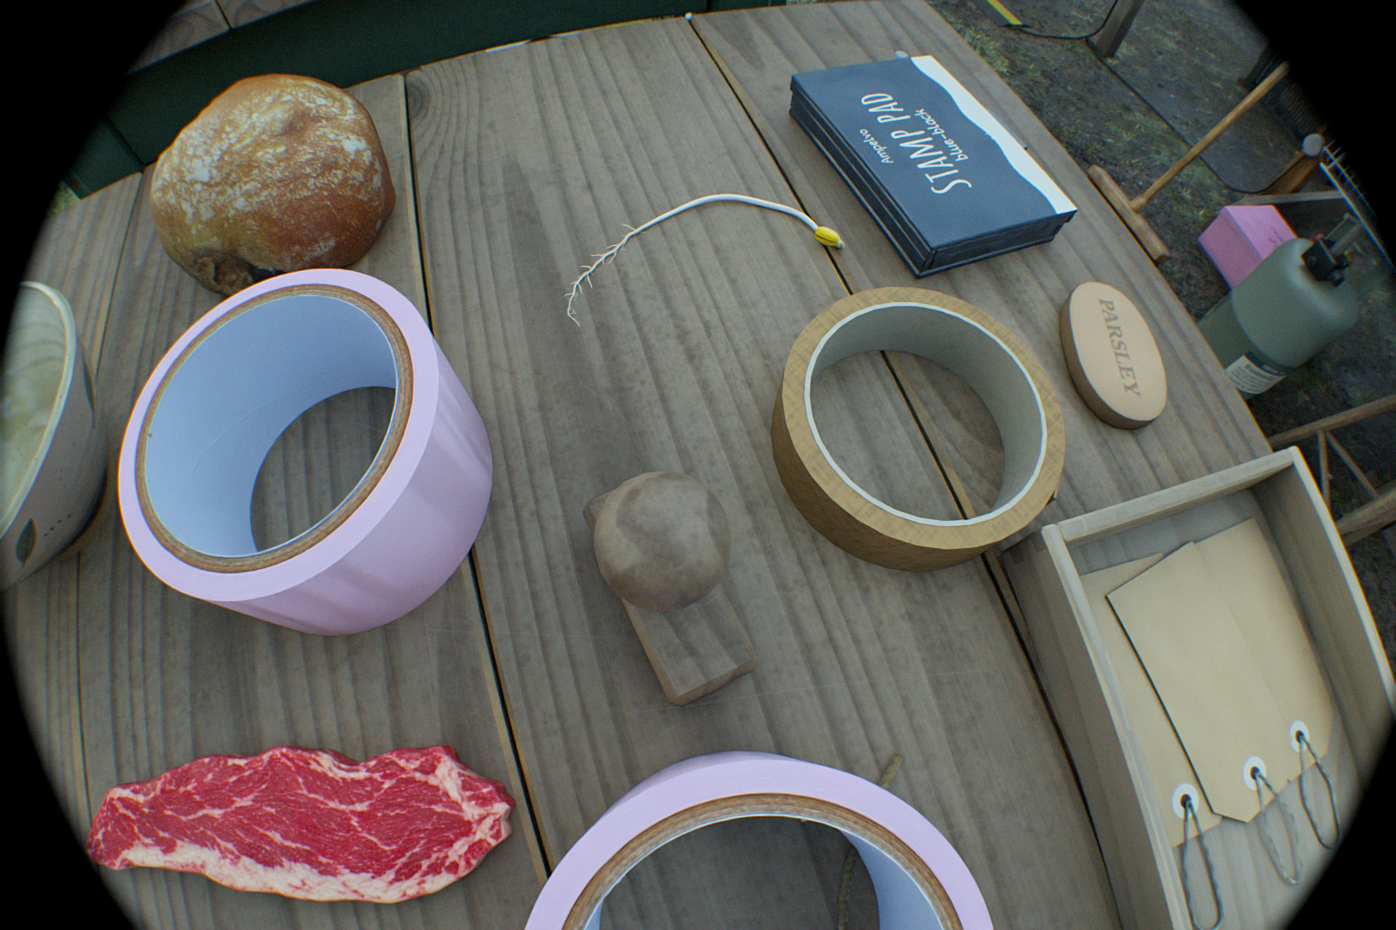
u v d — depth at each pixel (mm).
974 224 216
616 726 167
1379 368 1359
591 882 109
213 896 140
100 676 160
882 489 196
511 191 239
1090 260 241
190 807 140
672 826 114
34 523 130
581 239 230
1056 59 1758
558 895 108
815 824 159
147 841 135
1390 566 1124
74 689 158
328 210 194
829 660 176
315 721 162
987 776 165
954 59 293
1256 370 1109
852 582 185
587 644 175
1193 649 174
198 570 127
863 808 116
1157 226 1467
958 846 157
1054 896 152
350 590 144
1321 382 1313
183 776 143
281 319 162
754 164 249
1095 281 236
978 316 193
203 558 129
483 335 212
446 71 272
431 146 249
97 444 157
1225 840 153
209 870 135
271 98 177
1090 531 165
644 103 263
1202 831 153
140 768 151
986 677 175
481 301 217
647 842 112
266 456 191
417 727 163
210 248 185
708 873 153
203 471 161
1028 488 171
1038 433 180
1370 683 155
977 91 282
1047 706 177
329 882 138
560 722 166
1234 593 182
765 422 203
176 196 173
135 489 133
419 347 151
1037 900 152
